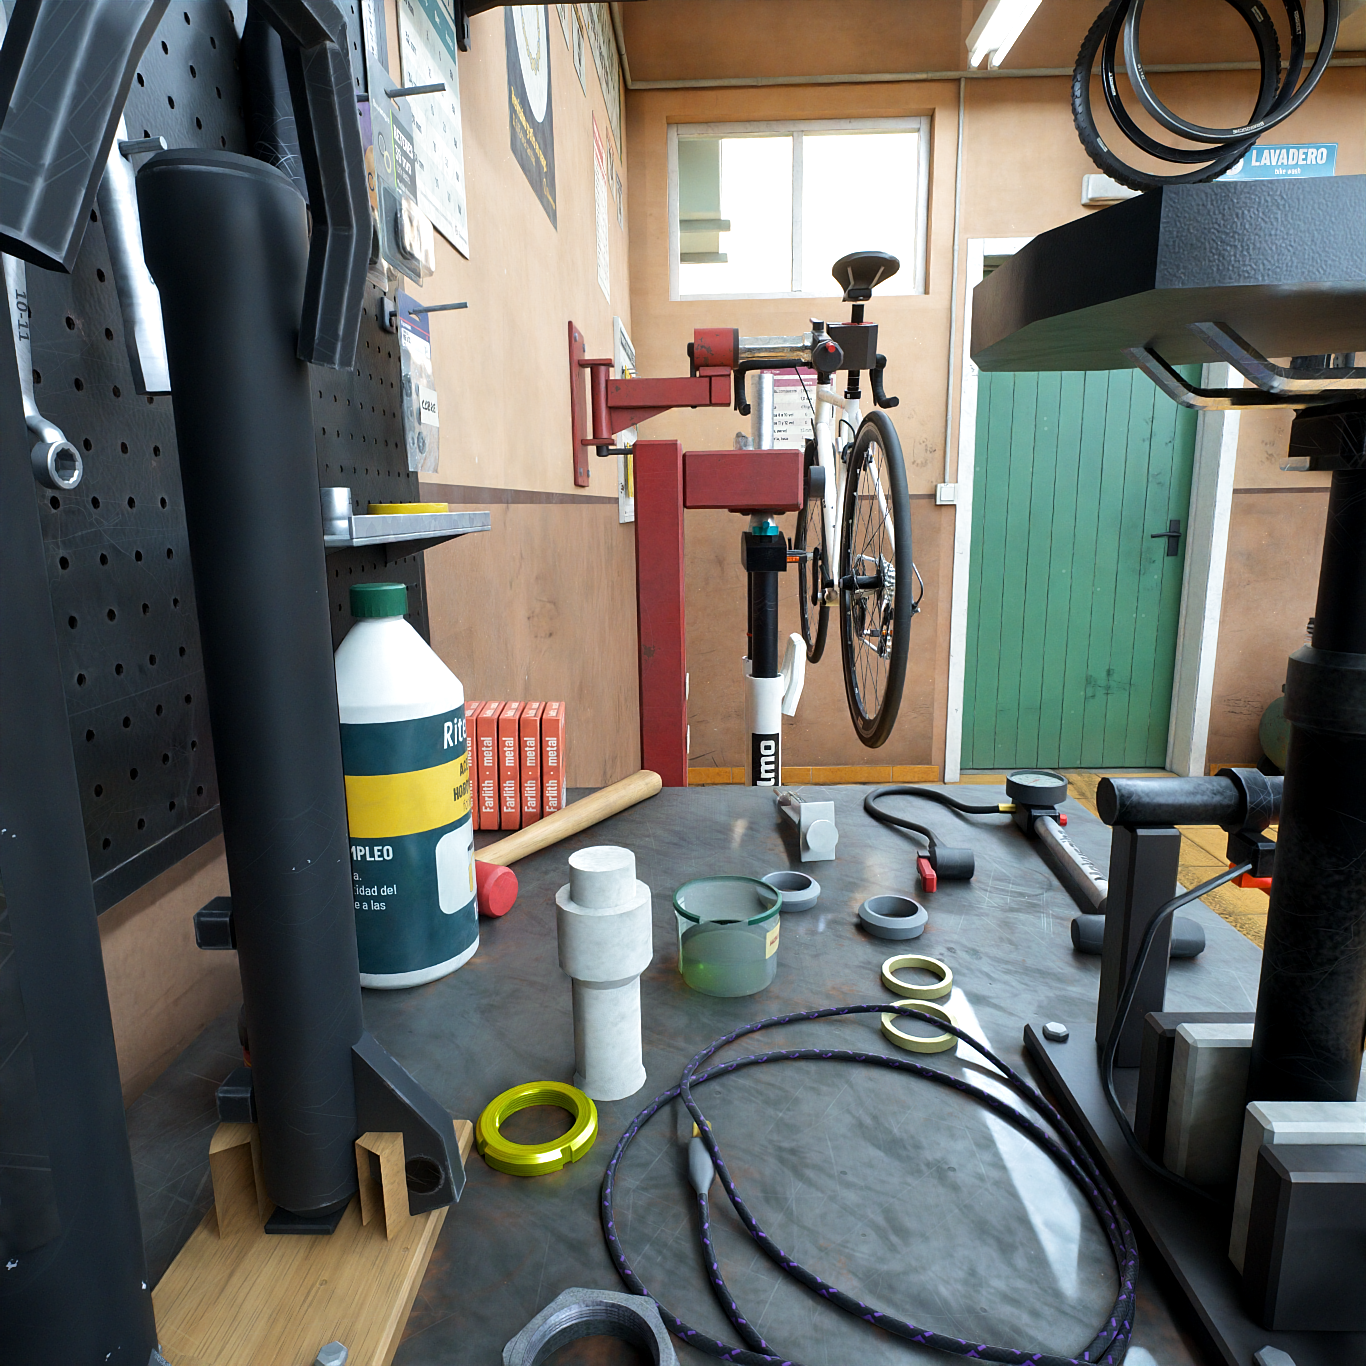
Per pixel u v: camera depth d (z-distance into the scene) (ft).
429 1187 1.096
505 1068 1.458
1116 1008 1.353
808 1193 1.183
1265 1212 0.928
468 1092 1.399
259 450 0.895
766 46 10.707
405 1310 0.996
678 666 3.098
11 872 0.551
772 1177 1.212
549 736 2.470
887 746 12.355
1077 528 12.207
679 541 3.015
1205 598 11.830
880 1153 1.254
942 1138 1.281
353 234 0.860
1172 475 12.033
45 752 0.568
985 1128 1.300
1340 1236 0.905
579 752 6.490
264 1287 1.008
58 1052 0.585
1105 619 12.438
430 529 1.956
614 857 1.361
